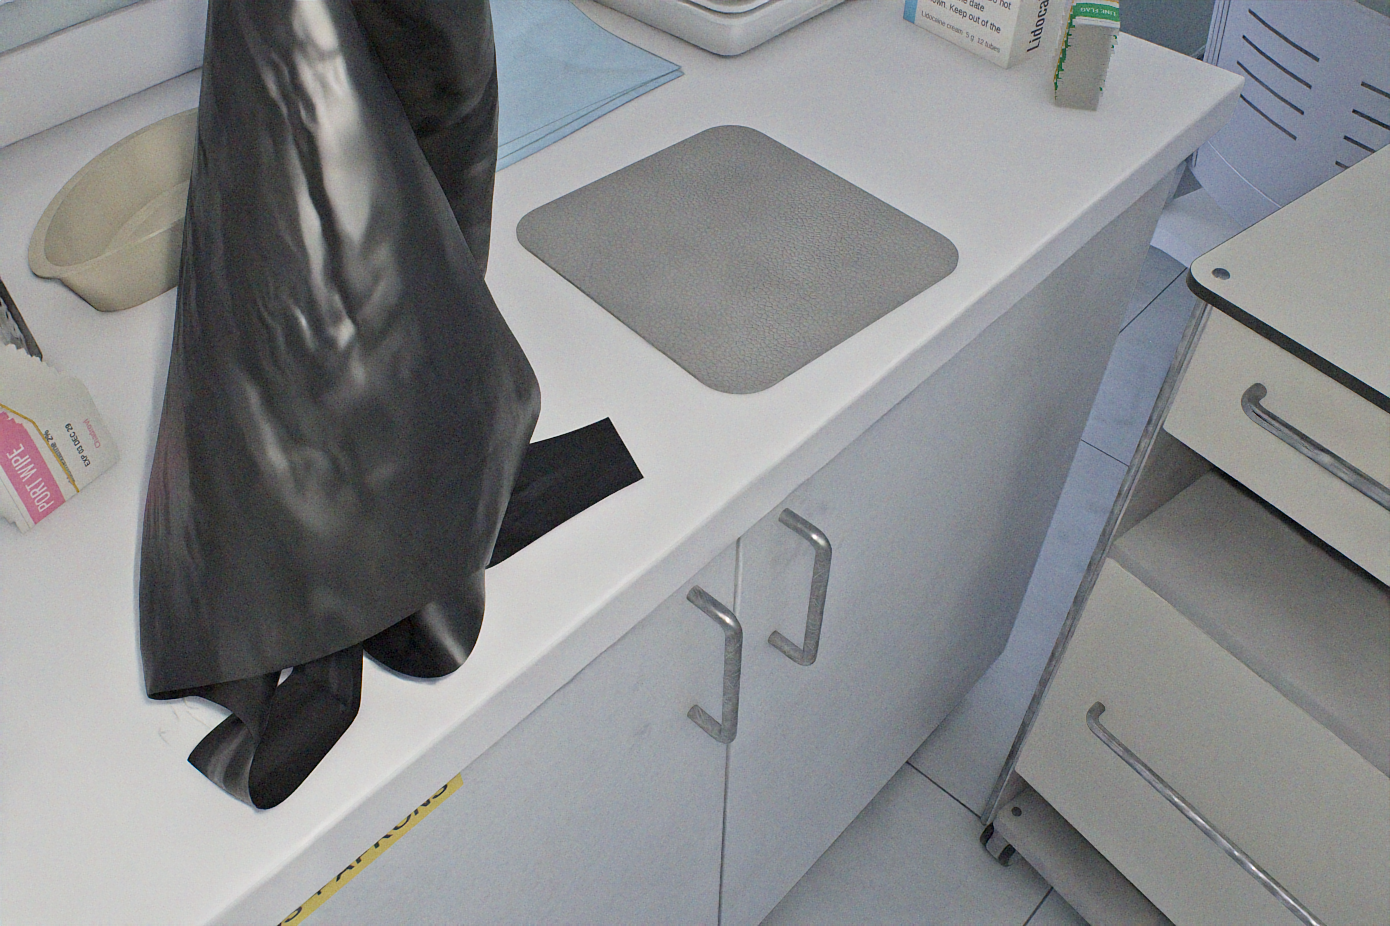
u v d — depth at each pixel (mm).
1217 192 1406
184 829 433
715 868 959
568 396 602
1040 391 951
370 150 380
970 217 717
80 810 438
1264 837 919
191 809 438
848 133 788
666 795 774
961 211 722
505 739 560
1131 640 948
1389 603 869
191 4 826
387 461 418
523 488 553
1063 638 1012
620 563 524
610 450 569
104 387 607
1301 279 714
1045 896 1319
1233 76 850
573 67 842
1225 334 737
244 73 368
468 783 554
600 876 760
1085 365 1018
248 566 422
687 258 682
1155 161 784
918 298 660
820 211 716
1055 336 903
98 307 642
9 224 715
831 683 931
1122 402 1903
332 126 372
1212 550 906
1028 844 1243
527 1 875
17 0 748
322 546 421
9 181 750
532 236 697
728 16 815
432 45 394
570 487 554
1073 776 1108
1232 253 733
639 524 540
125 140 701
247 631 428
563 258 682
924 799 1405
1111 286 951
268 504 414
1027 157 767
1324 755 826
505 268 680
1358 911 866
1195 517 931
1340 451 704
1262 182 1315
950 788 1415
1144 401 1905
